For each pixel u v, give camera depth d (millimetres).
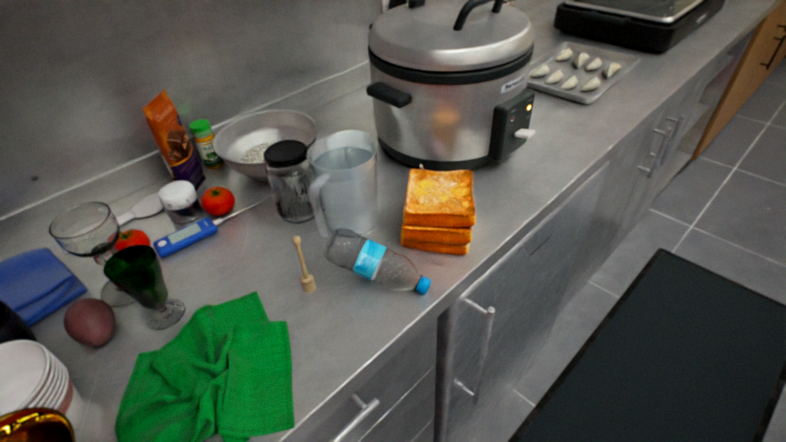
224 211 797
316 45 1039
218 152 826
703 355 1528
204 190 880
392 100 761
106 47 747
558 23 1387
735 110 2438
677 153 2192
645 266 1843
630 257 1887
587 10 1323
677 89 1096
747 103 2793
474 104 762
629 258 1883
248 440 510
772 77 3035
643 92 1088
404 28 768
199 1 816
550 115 1028
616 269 1841
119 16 740
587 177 895
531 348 1323
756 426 1346
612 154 948
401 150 866
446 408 986
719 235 1955
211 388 518
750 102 2800
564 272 1160
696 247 1909
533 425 1382
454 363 852
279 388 555
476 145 822
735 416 1371
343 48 1099
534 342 1313
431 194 707
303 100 1077
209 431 497
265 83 991
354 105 1116
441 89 742
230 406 518
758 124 2606
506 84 762
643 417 1383
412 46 726
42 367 535
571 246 1081
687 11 1255
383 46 761
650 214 2079
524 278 919
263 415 532
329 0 1008
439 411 1024
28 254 711
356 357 585
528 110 823
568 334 1624
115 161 842
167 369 570
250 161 900
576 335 1619
